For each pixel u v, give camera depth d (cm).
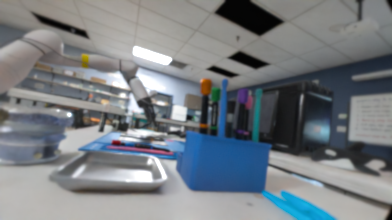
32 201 12.1
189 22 309.6
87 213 11.7
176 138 82.9
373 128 275.6
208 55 435.7
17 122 17.3
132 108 606.0
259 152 21.9
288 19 261.3
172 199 16.0
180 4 267.1
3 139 17.2
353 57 337.7
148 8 289.8
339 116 356.0
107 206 12.9
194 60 484.5
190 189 18.9
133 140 48.1
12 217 10.1
